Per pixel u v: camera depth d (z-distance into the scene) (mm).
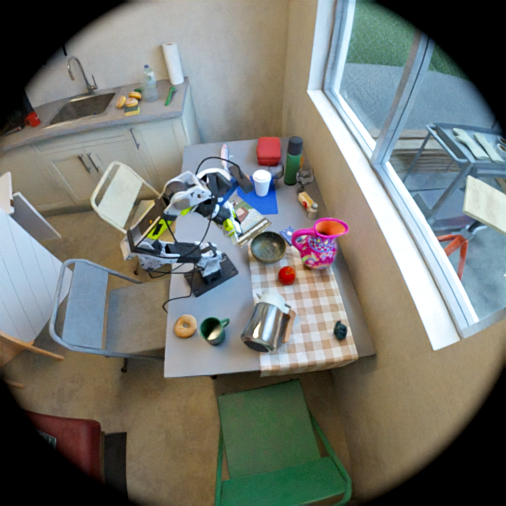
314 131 1390
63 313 1718
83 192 2027
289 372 945
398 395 762
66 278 1452
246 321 938
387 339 829
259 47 1723
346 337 892
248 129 2316
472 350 464
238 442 941
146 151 1776
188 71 1822
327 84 1349
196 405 1390
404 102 750
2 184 1362
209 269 942
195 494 1125
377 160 957
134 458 1222
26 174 1771
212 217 735
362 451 1043
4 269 1053
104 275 1186
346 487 613
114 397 1409
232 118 2207
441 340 599
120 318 1249
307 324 924
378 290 874
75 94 1818
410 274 711
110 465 1051
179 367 850
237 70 1857
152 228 632
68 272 1456
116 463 1110
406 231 801
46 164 1727
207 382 1462
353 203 1011
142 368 1510
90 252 2023
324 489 629
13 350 1180
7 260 1059
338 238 1209
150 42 1603
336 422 1317
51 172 1796
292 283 992
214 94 2005
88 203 2131
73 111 1821
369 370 975
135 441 1275
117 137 1647
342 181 1095
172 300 993
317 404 1376
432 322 627
